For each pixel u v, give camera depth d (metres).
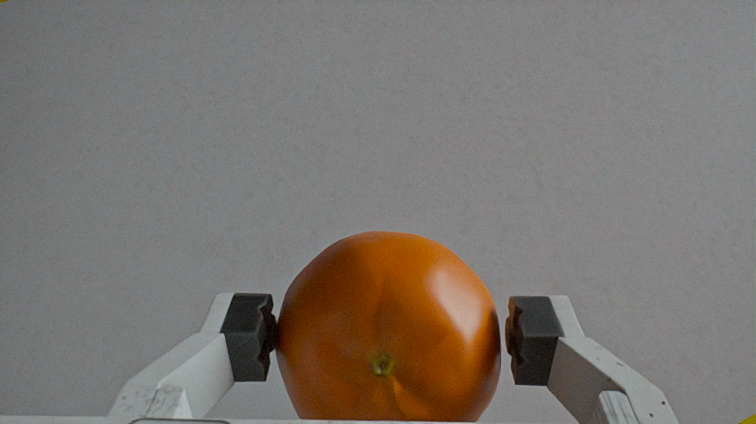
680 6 0.440
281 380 0.337
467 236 0.369
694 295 0.342
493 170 0.389
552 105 0.409
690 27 0.431
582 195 0.376
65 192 0.406
